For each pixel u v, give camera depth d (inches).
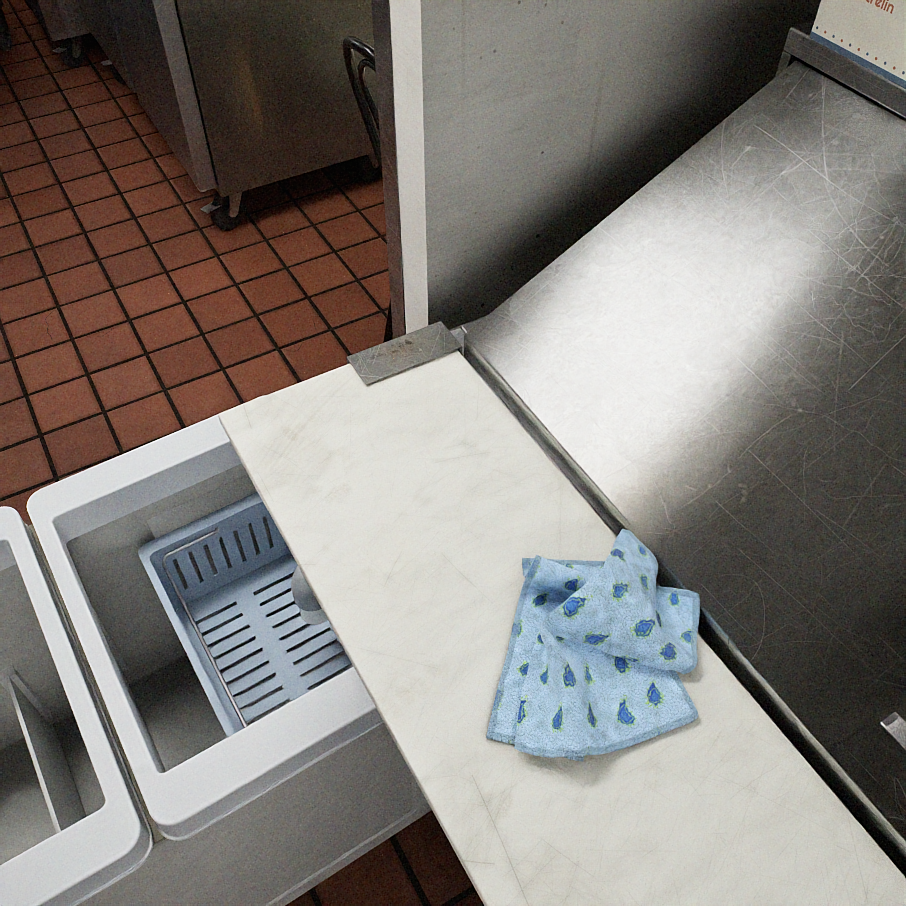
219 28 83.82
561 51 42.06
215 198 98.93
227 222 101.12
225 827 41.98
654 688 26.21
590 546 29.78
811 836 23.62
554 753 24.41
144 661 63.89
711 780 24.60
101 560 54.76
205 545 59.32
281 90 91.26
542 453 32.50
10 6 142.68
